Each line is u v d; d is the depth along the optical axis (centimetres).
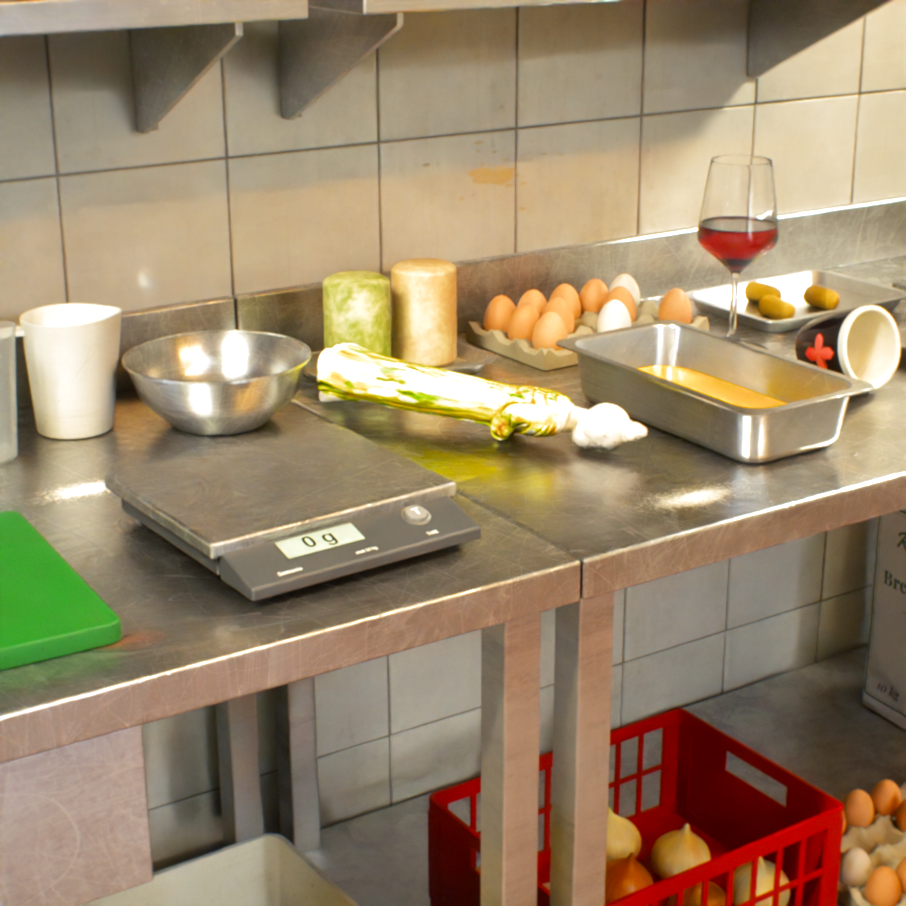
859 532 271.6
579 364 185.8
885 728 249.4
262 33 190.6
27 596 133.8
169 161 188.9
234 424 174.5
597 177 222.4
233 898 194.5
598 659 153.6
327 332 191.5
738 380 185.8
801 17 220.2
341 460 156.0
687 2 222.3
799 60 235.9
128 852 129.5
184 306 192.8
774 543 157.7
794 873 207.0
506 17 207.7
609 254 224.5
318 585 140.1
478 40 206.4
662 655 254.7
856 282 232.8
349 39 177.8
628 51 219.3
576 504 157.5
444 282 195.3
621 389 180.3
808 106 239.3
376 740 229.2
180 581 141.0
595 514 155.1
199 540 138.6
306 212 200.2
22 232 182.0
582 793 157.4
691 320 213.0
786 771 204.6
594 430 169.1
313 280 203.3
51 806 124.6
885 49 244.4
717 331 215.2
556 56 213.4
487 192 213.5
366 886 211.4
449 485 150.2
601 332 190.4
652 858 209.4
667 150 227.6
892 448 172.2
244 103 191.9
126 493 149.3
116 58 182.2
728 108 231.4
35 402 175.7
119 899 185.6
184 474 152.6
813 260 245.7
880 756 241.6
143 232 189.6
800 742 245.6
